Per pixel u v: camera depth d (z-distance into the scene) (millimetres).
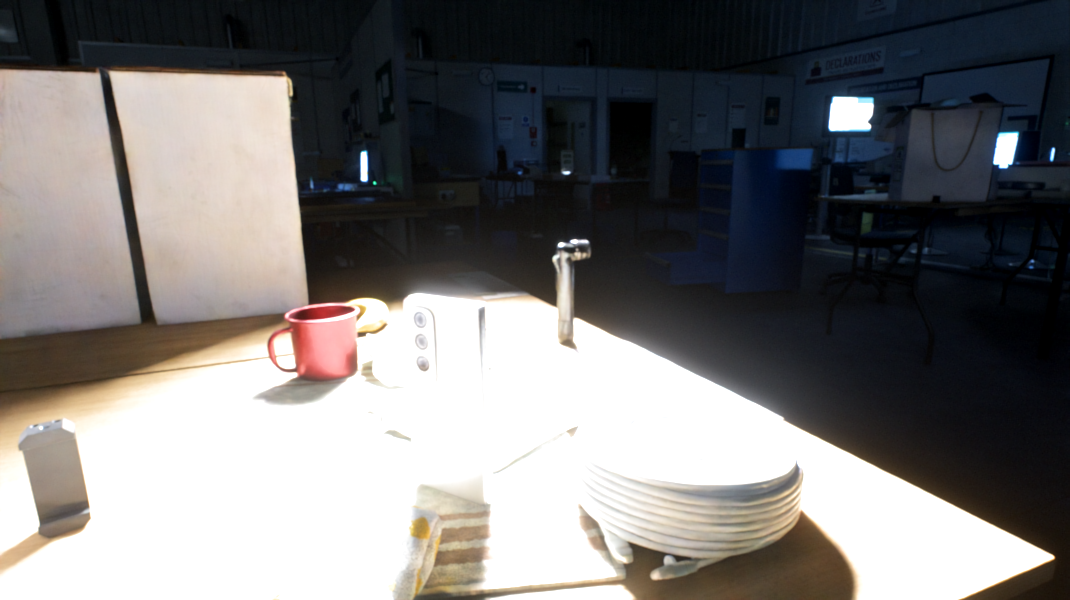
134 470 532
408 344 465
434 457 476
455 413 453
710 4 15272
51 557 415
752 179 4093
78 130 940
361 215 3052
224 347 888
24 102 906
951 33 10070
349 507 404
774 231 4201
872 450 2018
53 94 918
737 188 4094
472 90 10434
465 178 5809
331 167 8834
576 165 12212
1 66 891
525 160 10221
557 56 16128
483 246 7064
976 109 2597
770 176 4105
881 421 2235
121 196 991
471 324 427
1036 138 4197
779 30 13350
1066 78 8709
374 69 5945
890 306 3915
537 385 697
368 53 6169
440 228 5953
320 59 8629
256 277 1058
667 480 380
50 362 835
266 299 1072
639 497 388
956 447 2029
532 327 962
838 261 5603
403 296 1205
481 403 437
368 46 6125
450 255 6428
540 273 5299
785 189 4141
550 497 469
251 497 446
